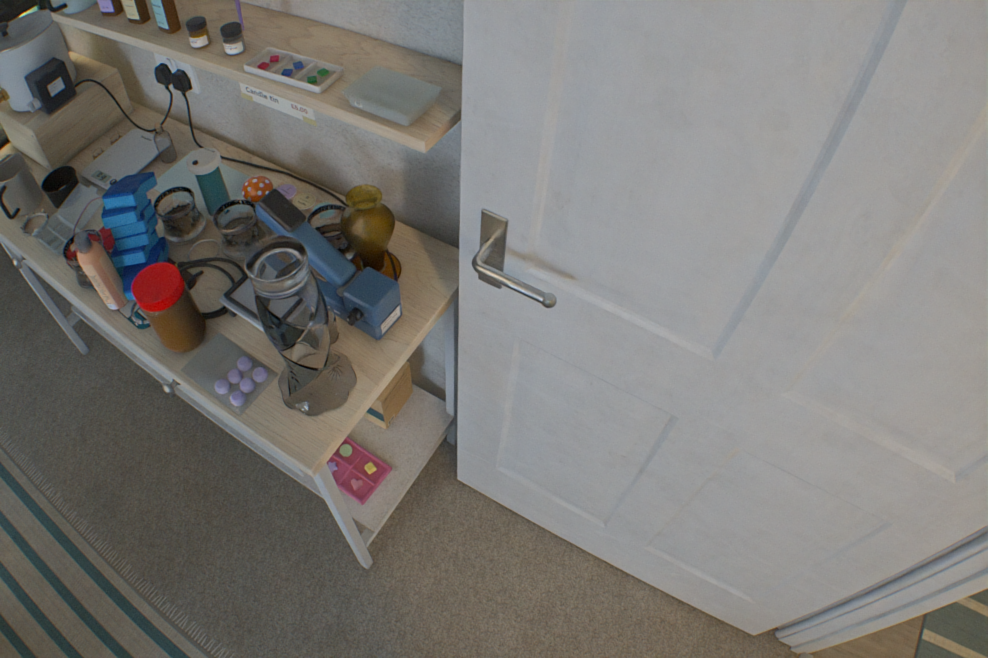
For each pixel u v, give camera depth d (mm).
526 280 919
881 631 1446
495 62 668
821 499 912
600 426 1105
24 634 1335
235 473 1692
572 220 784
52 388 1811
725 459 971
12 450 1665
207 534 1579
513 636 1467
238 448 1738
